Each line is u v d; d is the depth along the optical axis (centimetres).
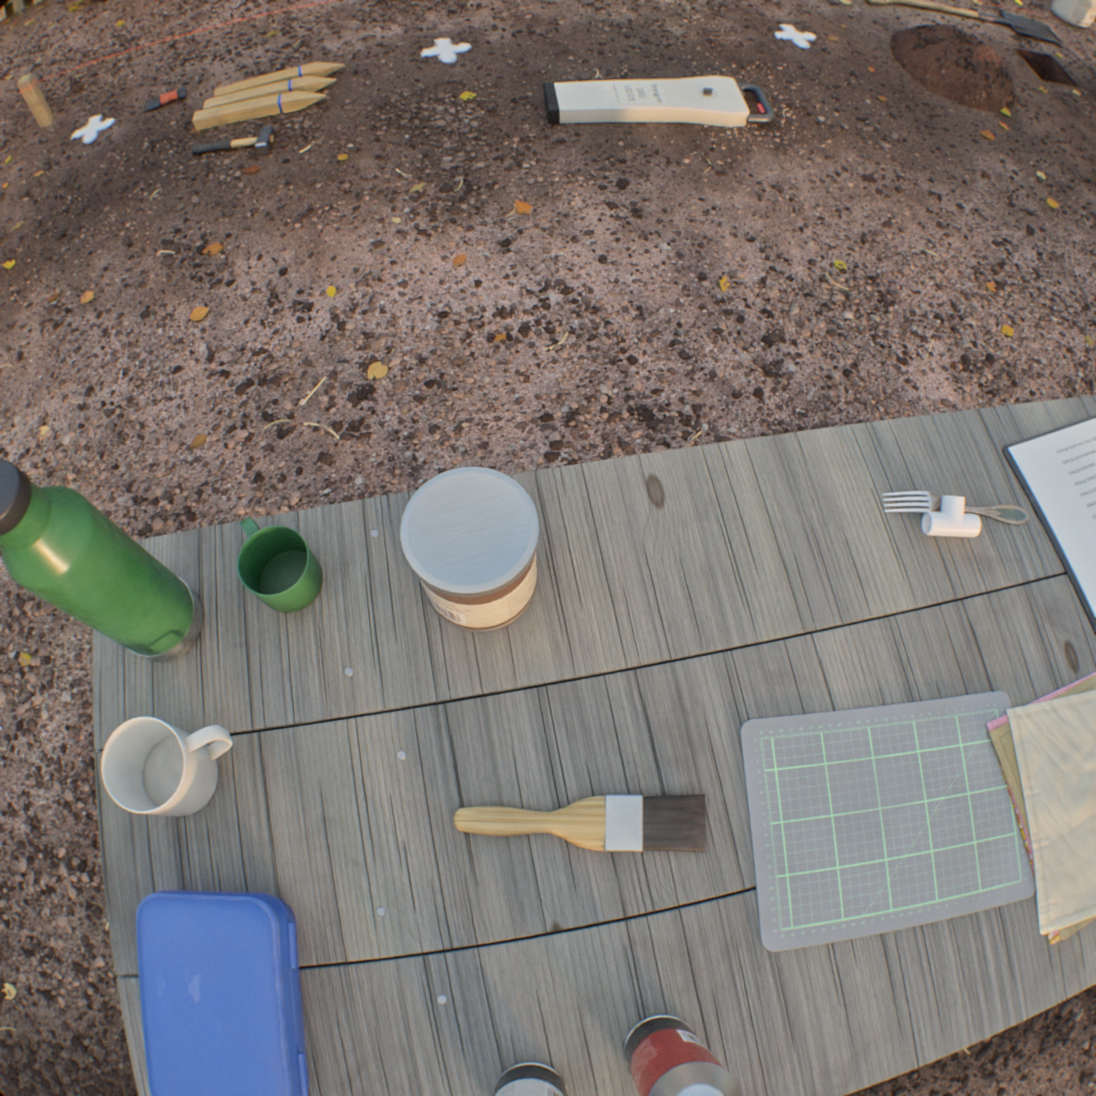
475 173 202.2
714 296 185.8
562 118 209.6
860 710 70.9
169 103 219.2
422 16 237.4
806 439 82.6
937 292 191.2
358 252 189.6
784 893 64.3
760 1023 59.8
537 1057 58.5
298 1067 53.2
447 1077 57.5
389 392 172.7
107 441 166.6
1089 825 66.0
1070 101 242.5
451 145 206.4
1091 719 70.4
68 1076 111.9
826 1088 57.2
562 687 71.5
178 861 63.7
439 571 62.4
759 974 61.6
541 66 224.6
